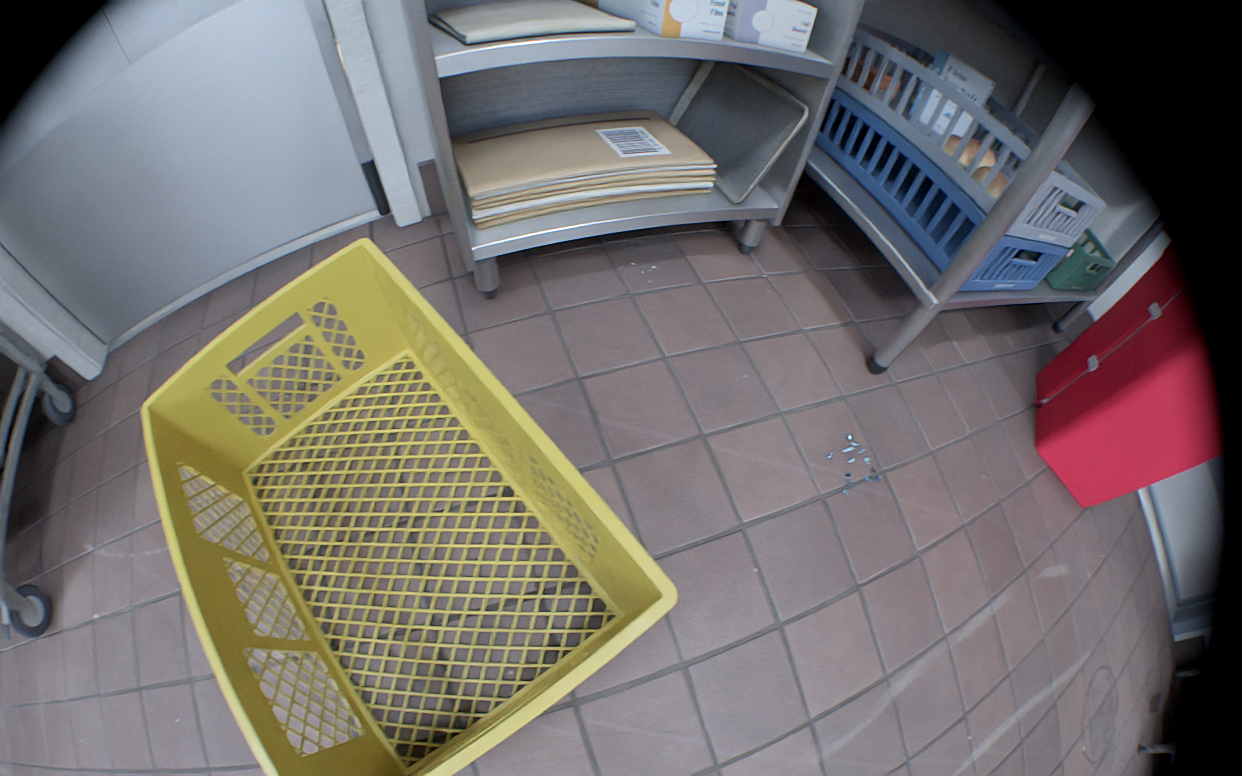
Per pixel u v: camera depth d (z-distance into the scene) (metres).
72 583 0.612
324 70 0.519
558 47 0.359
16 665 0.535
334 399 0.716
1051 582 0.575
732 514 0.645
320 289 0.529
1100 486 0.542
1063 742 0.454
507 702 0.557
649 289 0.794
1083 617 0.539
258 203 0.726
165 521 0.389
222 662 0.344
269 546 0.621
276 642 0.468
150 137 0.447
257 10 0.341
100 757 0.494
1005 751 0.477
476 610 0.608
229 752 0.526
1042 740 0.467
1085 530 0.606
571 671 0.342
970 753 0.488
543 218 0.662
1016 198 0.292
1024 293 0.550
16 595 0.484
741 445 0.683
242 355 0.777
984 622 0.565
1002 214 0.327
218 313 0.829
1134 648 0.484
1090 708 0.464
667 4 0.317
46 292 0.562
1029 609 0.562
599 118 0.682
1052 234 0.374
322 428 0.709
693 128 0.722
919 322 0.571
